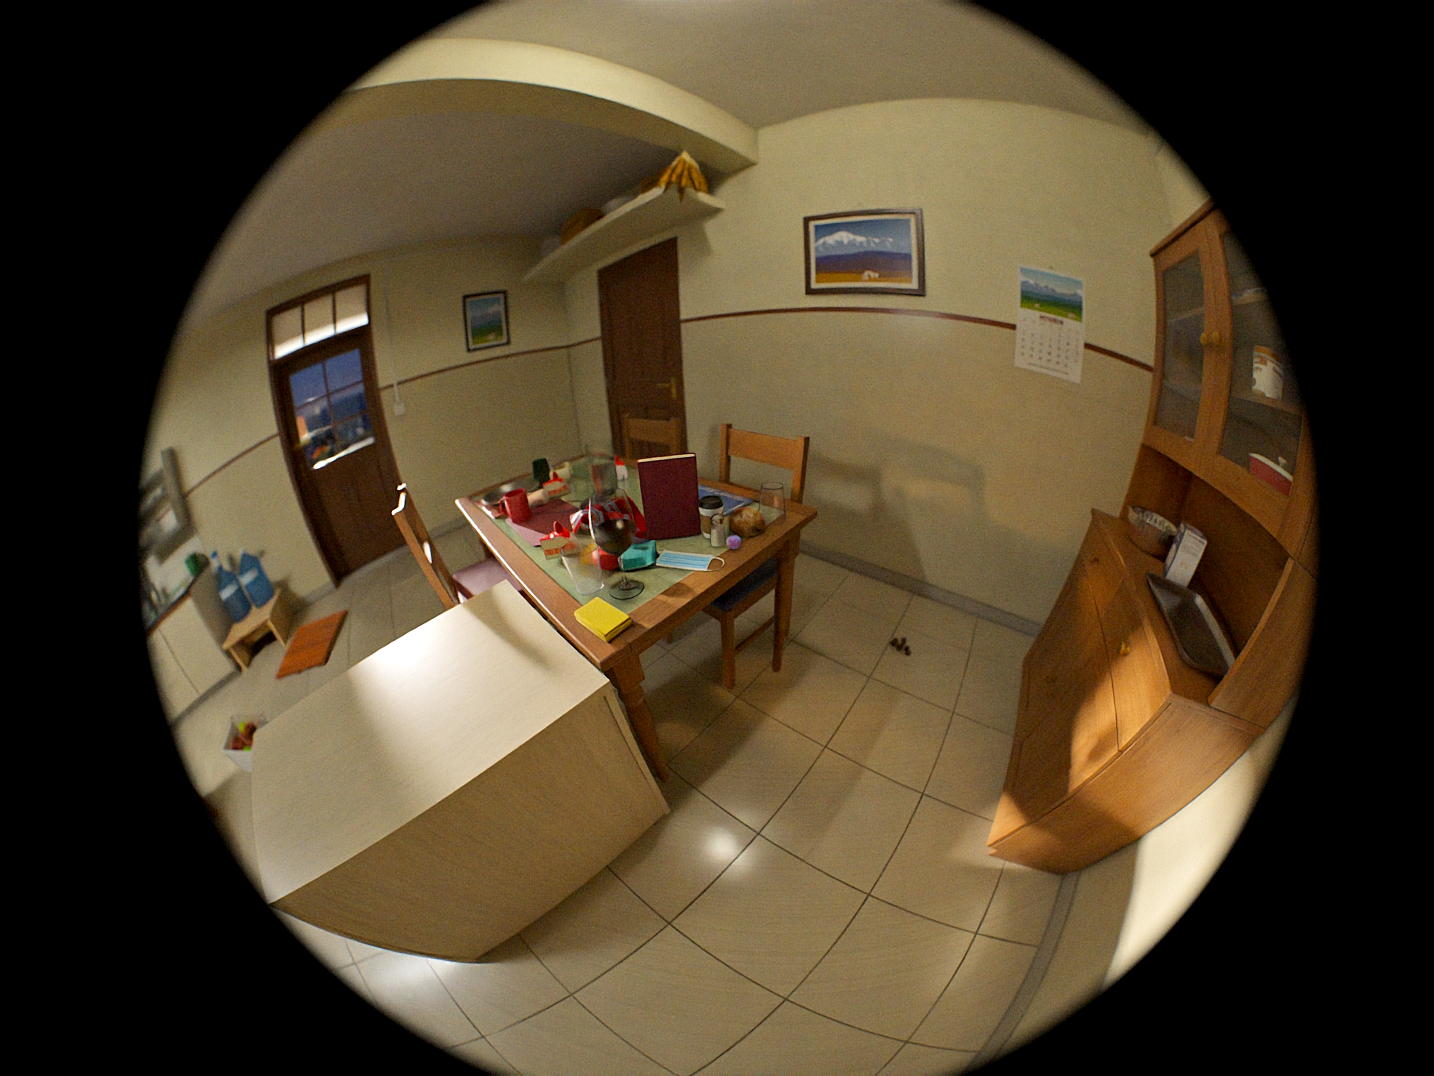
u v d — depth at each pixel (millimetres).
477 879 363
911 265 1165
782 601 1242
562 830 548
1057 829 427
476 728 438
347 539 1996
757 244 1565
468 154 784
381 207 791
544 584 780
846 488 1911
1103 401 860
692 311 2044
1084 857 357
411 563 2239
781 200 1344
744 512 953
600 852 681
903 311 1308
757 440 1354
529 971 340
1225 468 208
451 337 2170
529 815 469
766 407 2027
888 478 1725
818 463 1963
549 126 823
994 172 665
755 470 2276
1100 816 335
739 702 1318
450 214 1340
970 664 1360
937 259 1083
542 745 475
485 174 1056
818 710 1263
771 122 1045
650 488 884
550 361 3027
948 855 665
